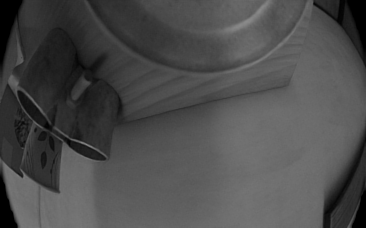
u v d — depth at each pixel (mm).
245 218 87
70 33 57
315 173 71
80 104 84
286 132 106
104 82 107
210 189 109
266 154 105
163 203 113
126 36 60
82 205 130
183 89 129
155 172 130
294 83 125
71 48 64
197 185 114
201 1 62
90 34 67
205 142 131
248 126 124
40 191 191
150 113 158
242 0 58
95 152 116
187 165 125
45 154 65
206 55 82
